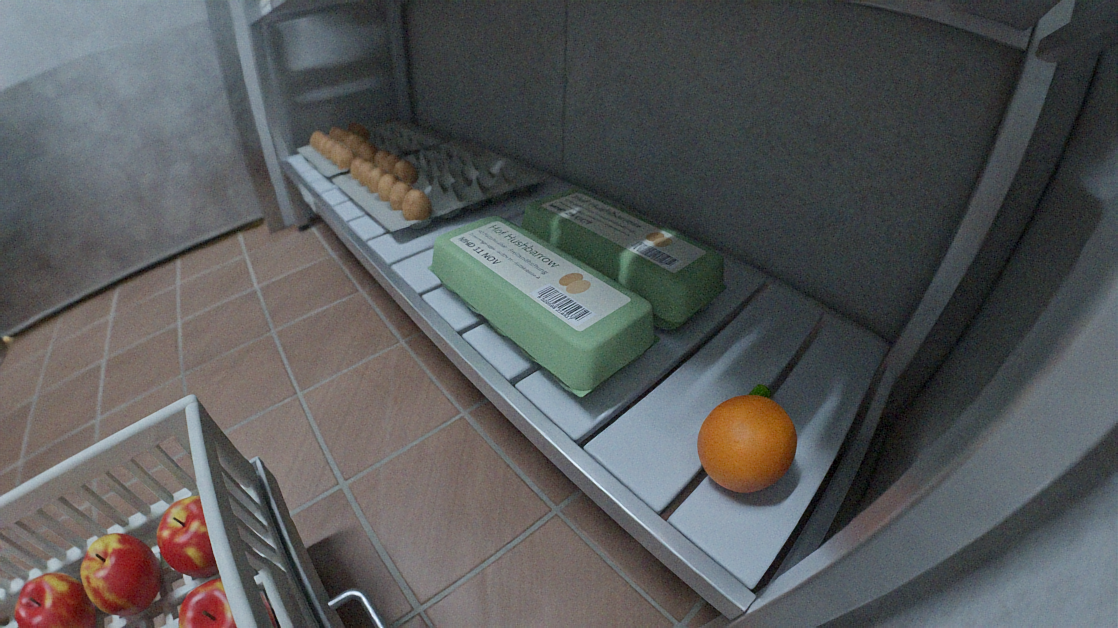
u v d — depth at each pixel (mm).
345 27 931
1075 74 178
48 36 494
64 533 217
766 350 414
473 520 488
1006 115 227
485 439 588
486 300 399
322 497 499
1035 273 217
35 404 547
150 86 732
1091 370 56
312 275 913
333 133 938
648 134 606
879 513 133
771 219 513
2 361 625
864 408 455
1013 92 217
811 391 367
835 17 336
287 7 673
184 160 884
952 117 291
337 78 994
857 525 150
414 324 780
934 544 105
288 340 739
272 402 619
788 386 373
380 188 639
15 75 474
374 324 779
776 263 533
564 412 356
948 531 100
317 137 887
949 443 107
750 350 414
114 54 630
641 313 352
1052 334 68
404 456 559
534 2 641
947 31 257
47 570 206
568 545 464
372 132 949
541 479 536
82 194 718
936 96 295
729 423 269
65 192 682
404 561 440
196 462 232
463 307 468
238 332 753
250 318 789
